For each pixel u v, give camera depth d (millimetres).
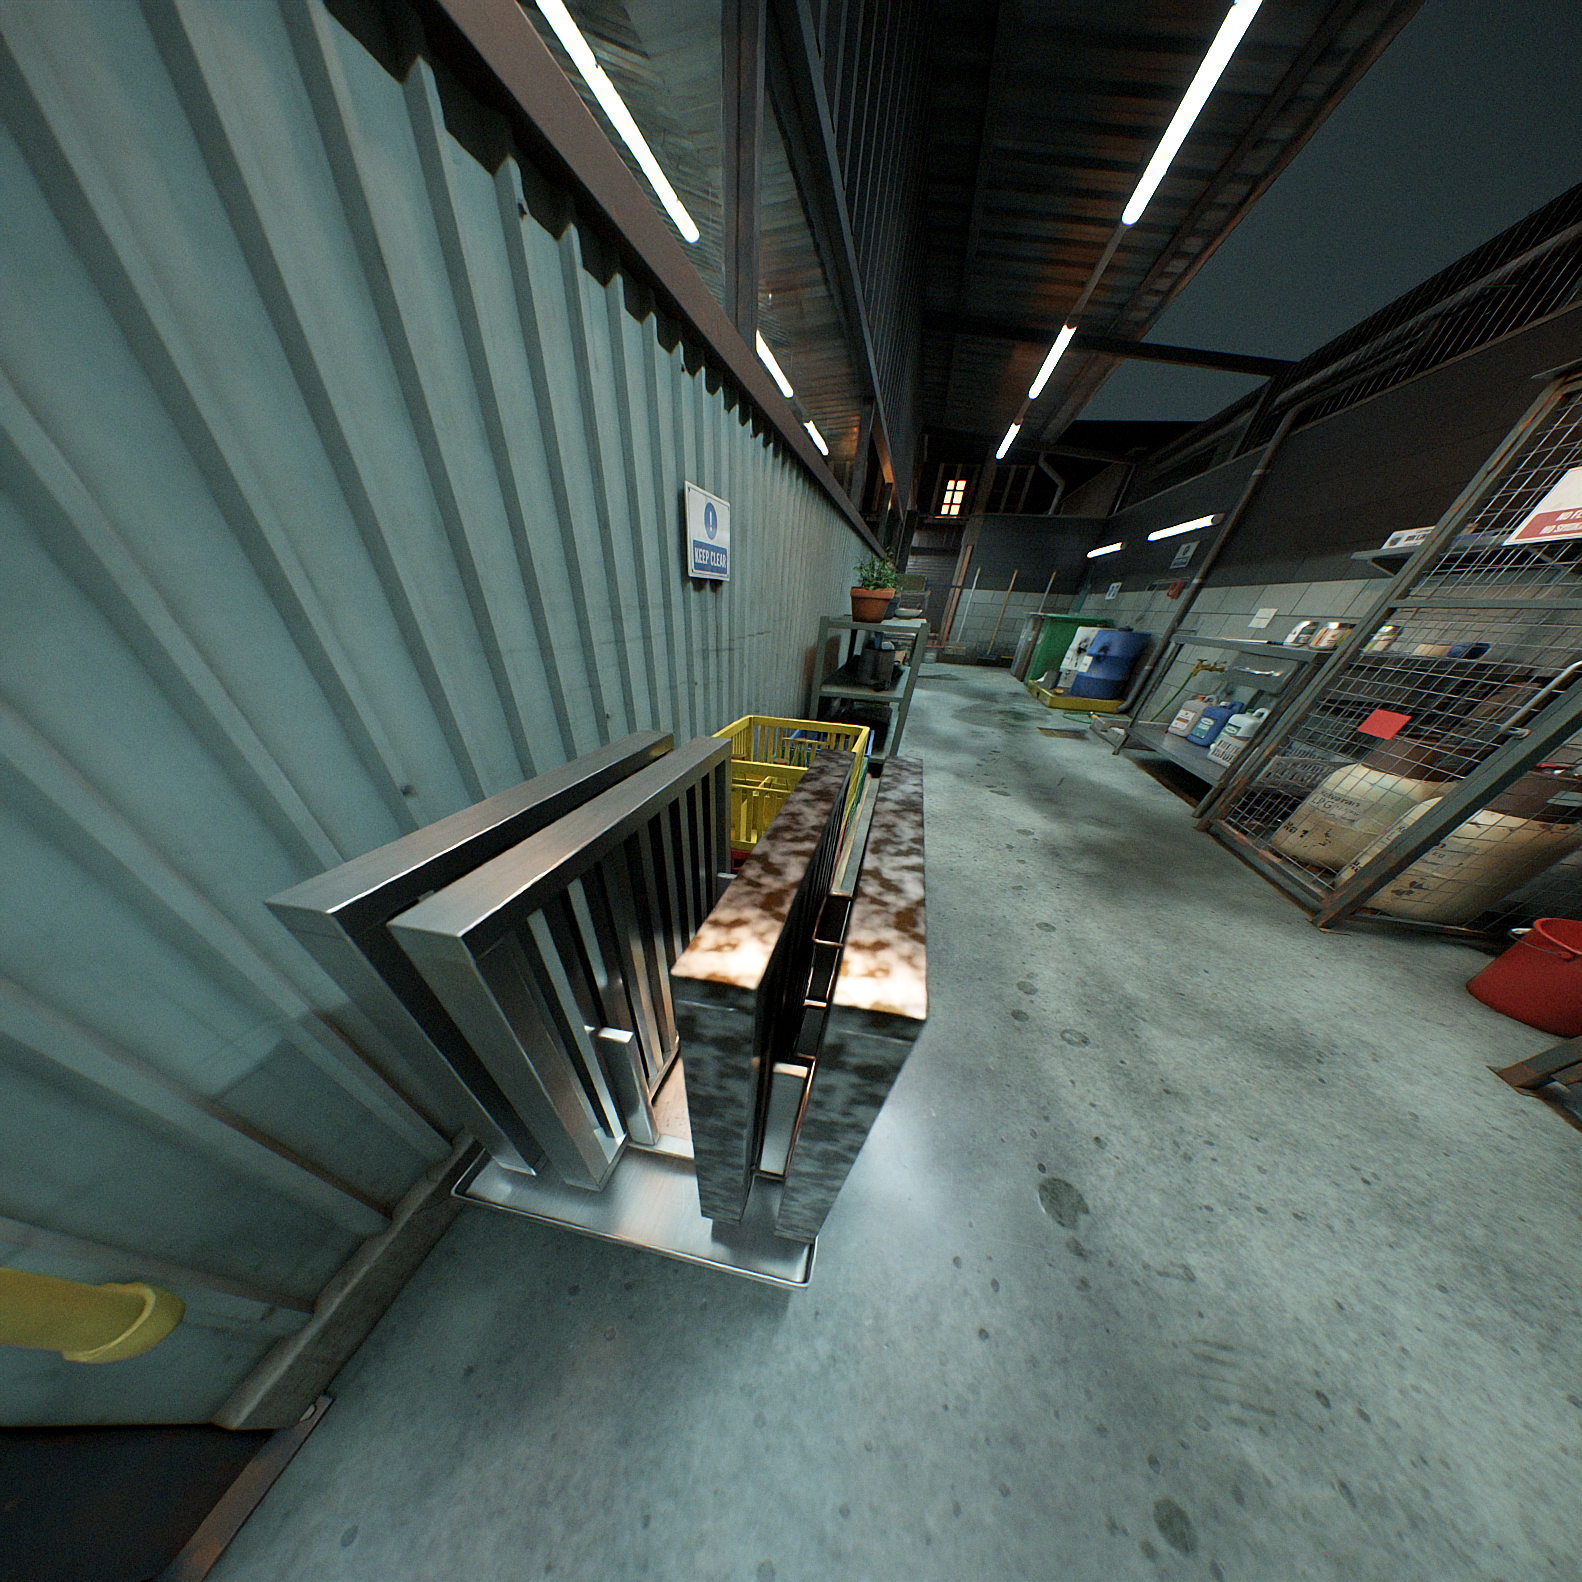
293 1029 413
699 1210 616
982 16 1703
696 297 696
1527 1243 700
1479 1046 1033
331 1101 469
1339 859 1661
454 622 479
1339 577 2396
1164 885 1581
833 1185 421
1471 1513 482
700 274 1968
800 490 1478
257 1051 397
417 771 478
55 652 259
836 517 2124
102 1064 303
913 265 2562
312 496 349
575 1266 617
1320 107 1860
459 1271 606
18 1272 250
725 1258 573
